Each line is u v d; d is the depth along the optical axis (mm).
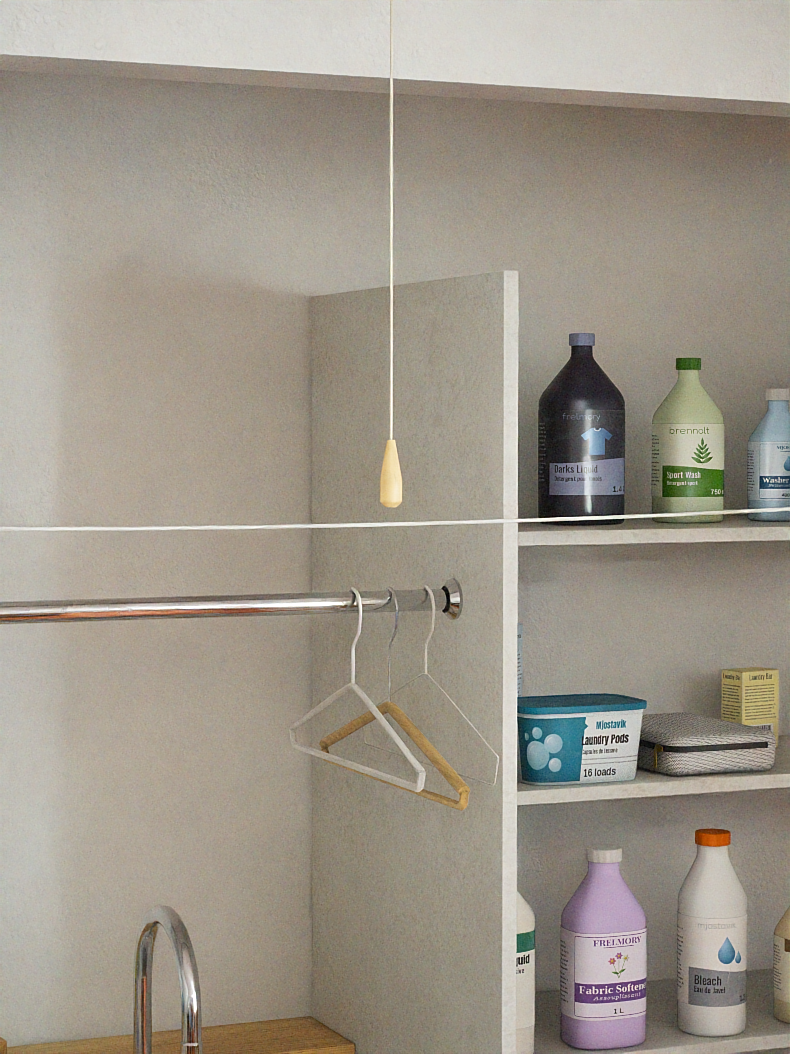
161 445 3093
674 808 3412
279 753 3173
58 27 2204
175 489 3103
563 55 2407
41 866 3053
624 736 3007
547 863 3336
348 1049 3044
